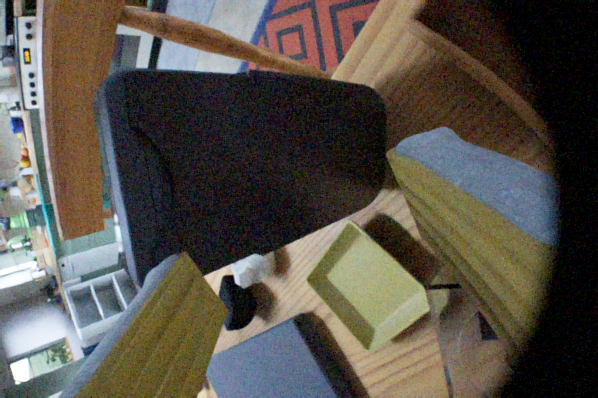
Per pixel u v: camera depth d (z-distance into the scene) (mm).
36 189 2205
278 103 128
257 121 121
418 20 134
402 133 192
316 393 286
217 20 1400
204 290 82
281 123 130
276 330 317
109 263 3866
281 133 131
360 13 852
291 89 132
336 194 168
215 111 107
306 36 1028
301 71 438
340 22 912
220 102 108
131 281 3759
